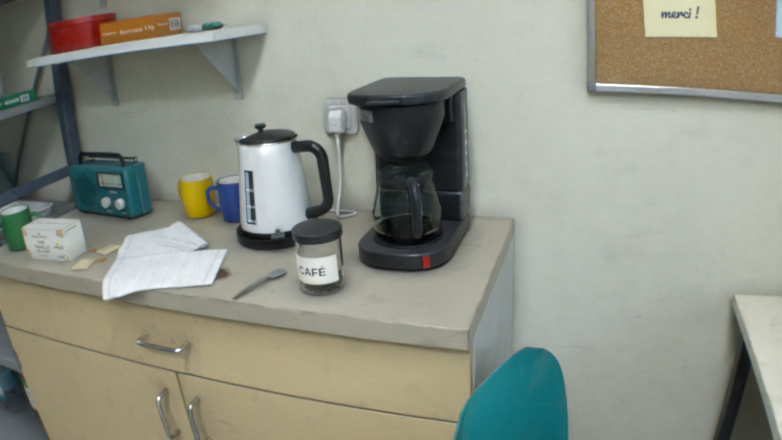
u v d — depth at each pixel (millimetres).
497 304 1141
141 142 1572
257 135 1200
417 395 978
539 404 993
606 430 1434
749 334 1028
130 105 1542
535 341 1409
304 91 1370
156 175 1593
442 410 974
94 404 1304
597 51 1129
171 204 1550
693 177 1164
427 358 946
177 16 1331
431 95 987
